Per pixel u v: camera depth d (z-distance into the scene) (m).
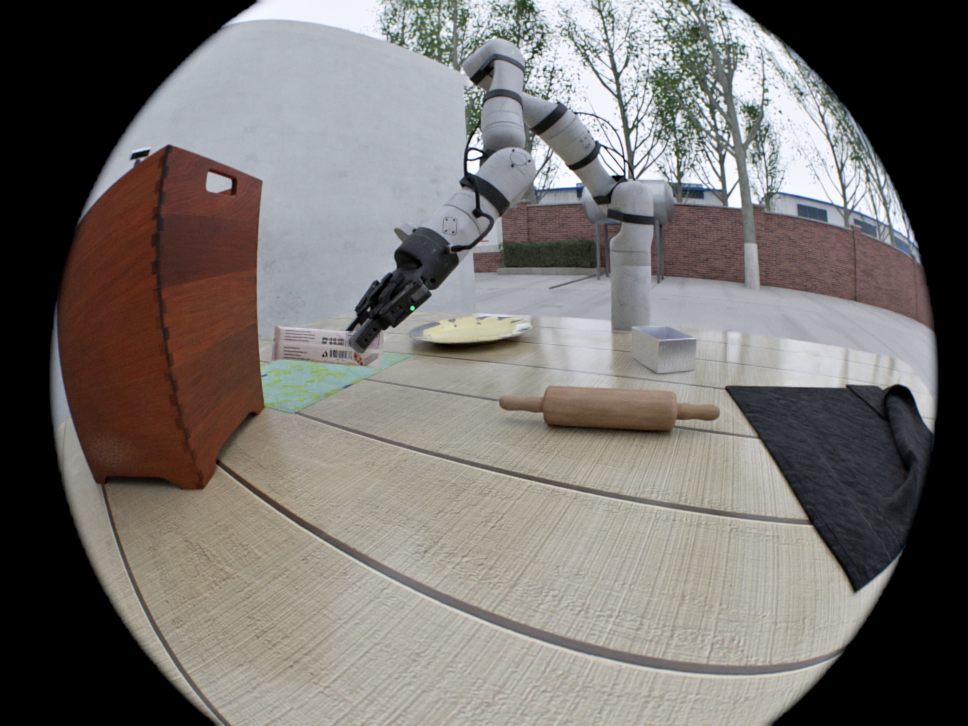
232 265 0.405
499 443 0.409
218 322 0.377
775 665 0.120
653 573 0.220
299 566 0.237
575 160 0.739
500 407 0.499
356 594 0.217
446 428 0.449
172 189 0.231
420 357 0.743
